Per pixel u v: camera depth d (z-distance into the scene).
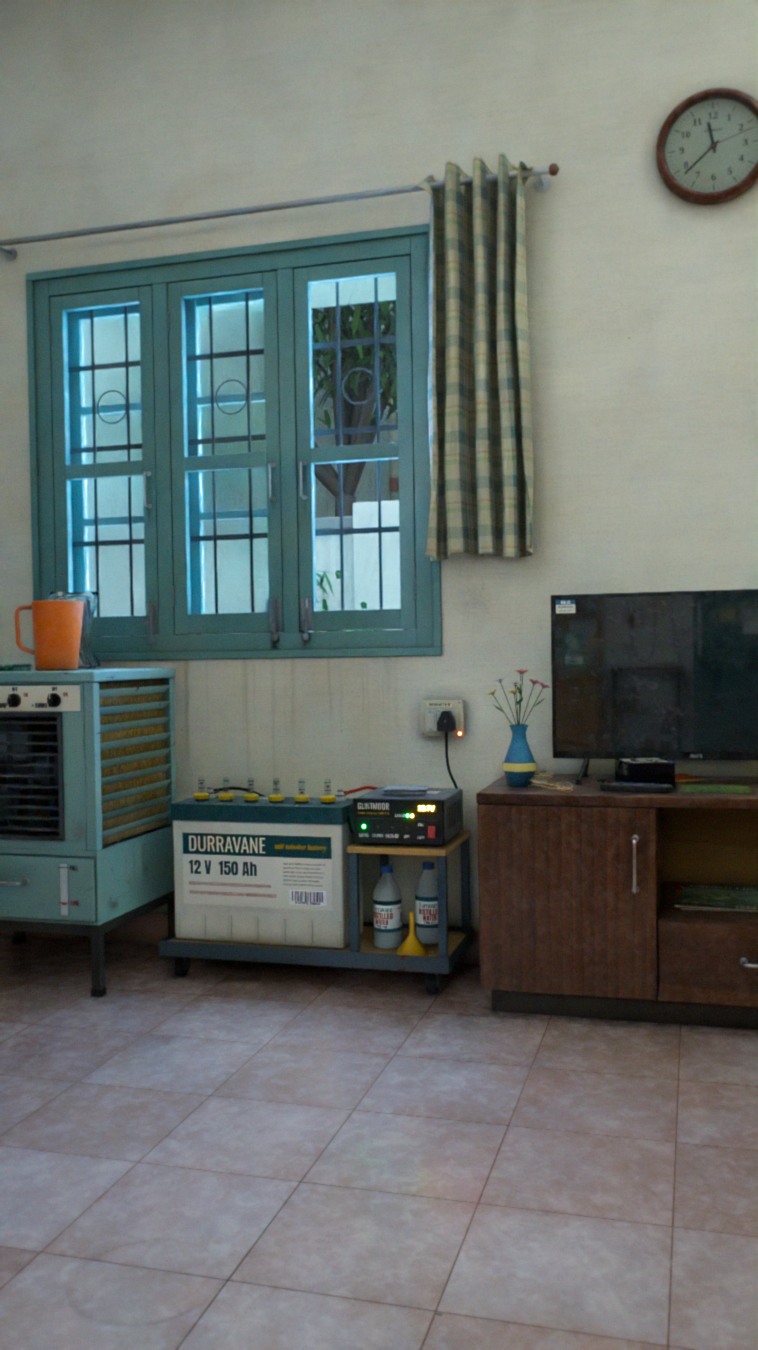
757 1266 1.604
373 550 5.329
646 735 2.873
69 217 3.485
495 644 3.151
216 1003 2.860
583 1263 1.619
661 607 2.855
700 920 2.583
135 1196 1.843
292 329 3.297
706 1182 1.859
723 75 2.947
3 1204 1.823
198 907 3.114
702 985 2.567
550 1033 2.595
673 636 2.849
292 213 3.284
